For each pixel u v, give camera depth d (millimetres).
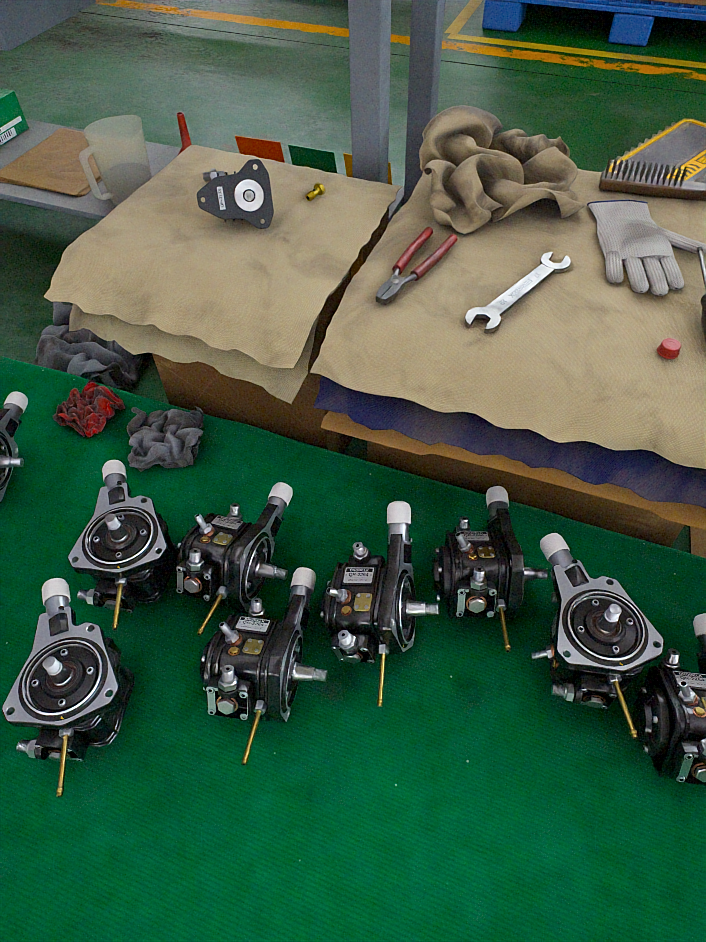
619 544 964
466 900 699
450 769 778
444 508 1009
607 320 856
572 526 985
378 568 828
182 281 928
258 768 783
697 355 815
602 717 813
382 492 1030
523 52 2465
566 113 2154
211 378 1161
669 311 868
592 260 934
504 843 731
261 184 953
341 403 880
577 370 802
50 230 1784
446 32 2598
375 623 789
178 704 831
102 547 851
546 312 869
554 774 773
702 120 2104
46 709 728
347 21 2692
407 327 855
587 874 712
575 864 717
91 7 2838
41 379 1203
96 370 1334
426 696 832
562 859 720
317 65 2428
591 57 2424
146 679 852
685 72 2327
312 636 884
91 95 2301
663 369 801
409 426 861
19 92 2324
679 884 705
